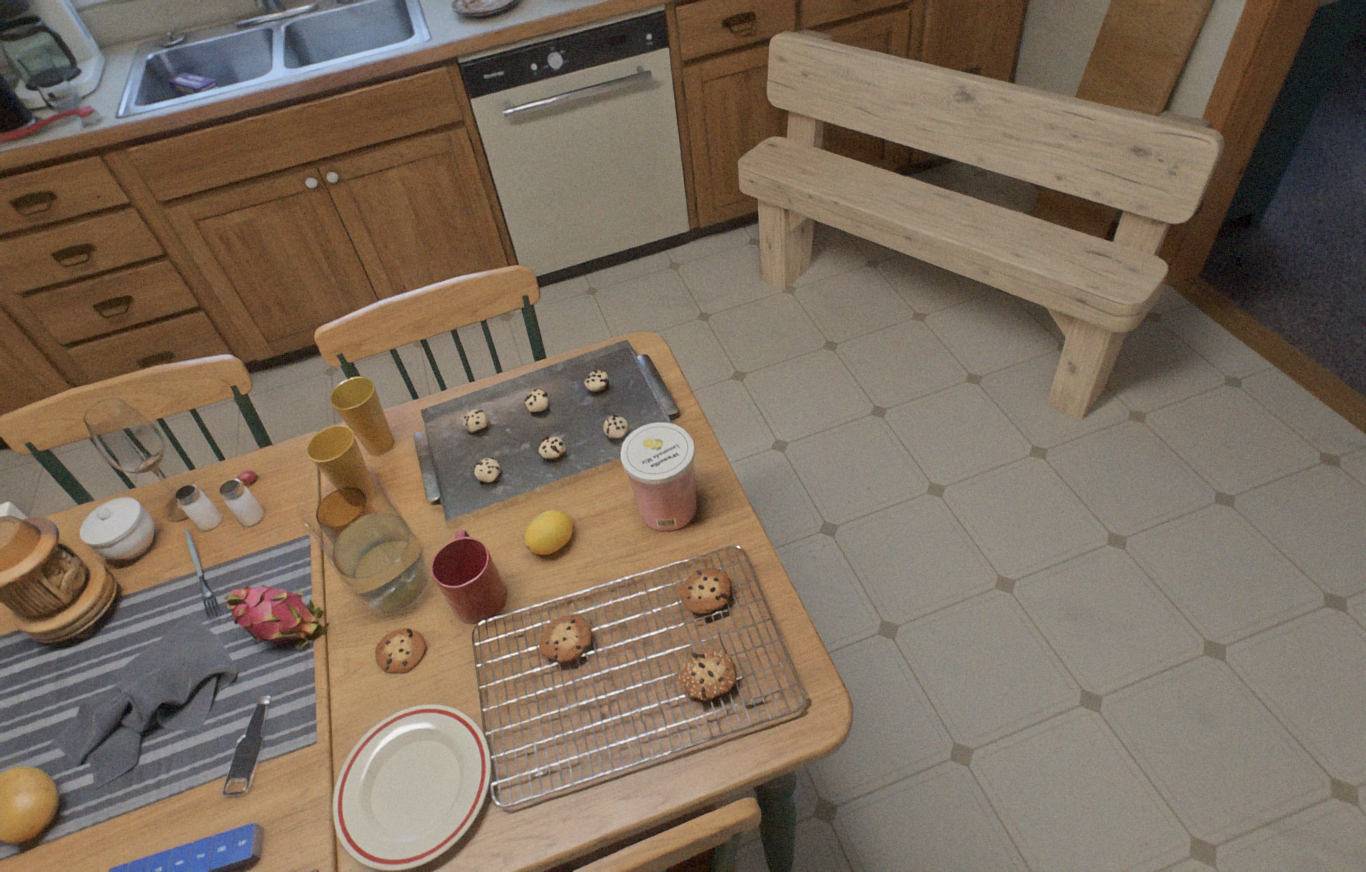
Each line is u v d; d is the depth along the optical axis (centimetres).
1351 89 320.9
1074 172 199.5
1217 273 259.5
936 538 205.8
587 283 293.6
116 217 225.2
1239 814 157.0
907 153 300.2
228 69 249.6
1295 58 229.2
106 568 126.9
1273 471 207.7
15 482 257.8
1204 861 152.4
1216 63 218.5
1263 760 162.8
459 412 147.2
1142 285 193.5
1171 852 153.9
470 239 264.5
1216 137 177.7
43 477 257.9
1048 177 204.3
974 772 167.2
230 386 143.7
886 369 247.7
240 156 225.3
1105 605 188.5
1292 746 164.0
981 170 313.5
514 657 113.2
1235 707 170.1
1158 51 227.2
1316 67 234.1
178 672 116.4
